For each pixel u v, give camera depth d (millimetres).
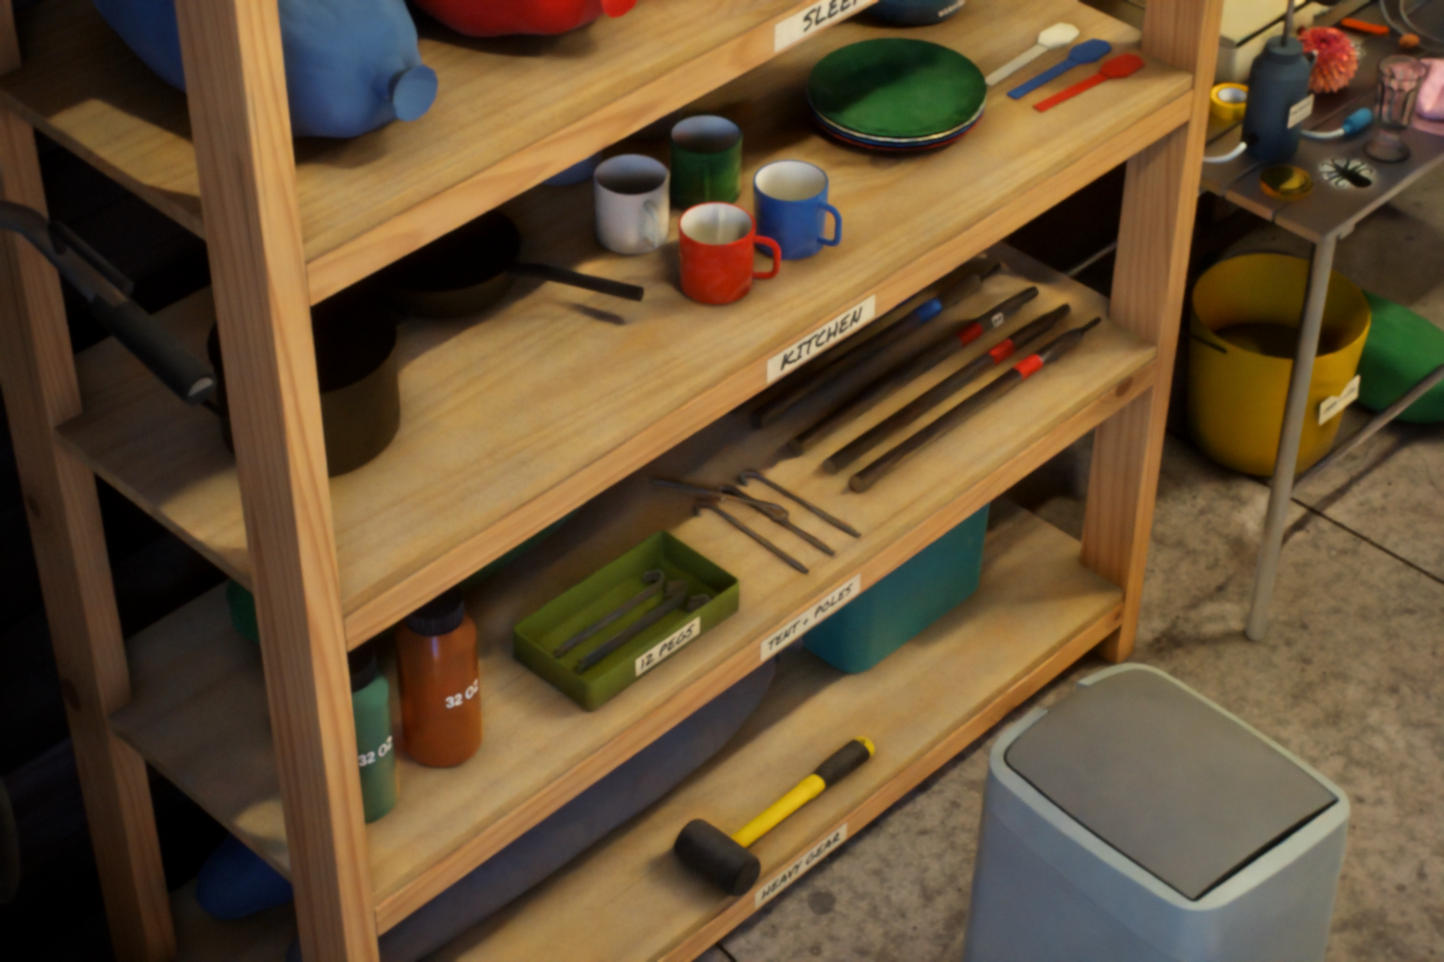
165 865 3511
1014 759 2944
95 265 2023
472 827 2900
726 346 2875
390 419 2727
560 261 2991
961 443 3392
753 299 2939
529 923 3348
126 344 2092
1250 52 3672
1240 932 2815
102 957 3393
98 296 2103
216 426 2769
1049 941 2969
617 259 2994
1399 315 4317
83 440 2750
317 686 2592
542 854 3330
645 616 3116
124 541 3194
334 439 2677
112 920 3304
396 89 2321
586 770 3005
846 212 3065
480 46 2561
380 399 2695
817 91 3200
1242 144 3522
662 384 2825
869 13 3391
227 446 2733
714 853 3365
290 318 2336
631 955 3310
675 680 3068
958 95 3208
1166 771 2886
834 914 3546
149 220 2995
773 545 3235
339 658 2597
